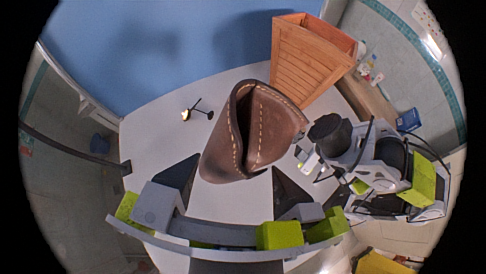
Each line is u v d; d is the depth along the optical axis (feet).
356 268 1.587
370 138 0.389
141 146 1.365
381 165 0.274
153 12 0.670
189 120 1.525
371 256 1.524
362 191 0.441
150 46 0.967
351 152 0.448
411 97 1.064
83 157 0.573
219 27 1.172
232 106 0.195
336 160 0.499
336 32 0.956
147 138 1.411
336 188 1.233
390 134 0.346
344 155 0.475
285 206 0.293
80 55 0.431
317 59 0.877
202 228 0.177
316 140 0.527
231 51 1.576
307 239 0.235
